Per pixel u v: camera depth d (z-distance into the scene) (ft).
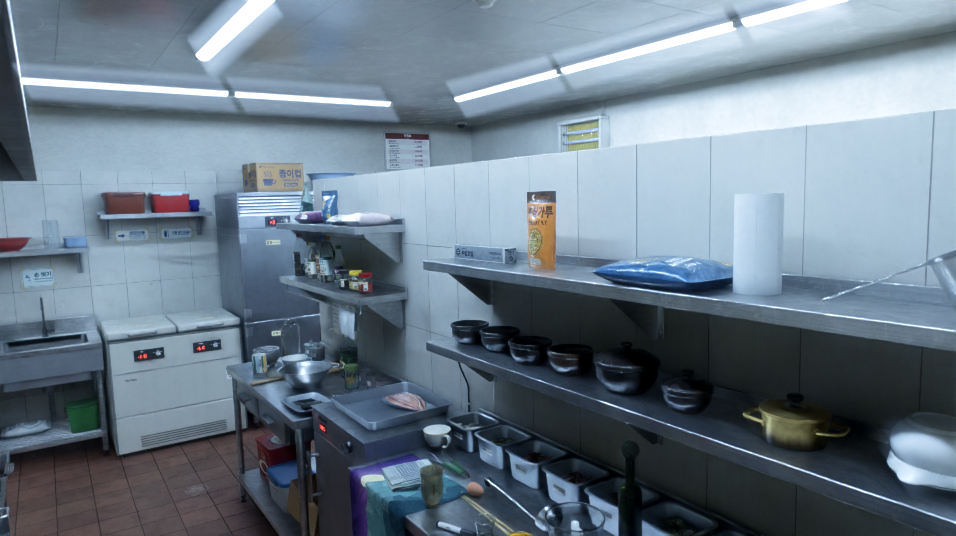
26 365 14.445
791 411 4.413
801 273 4.873
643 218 6.109
